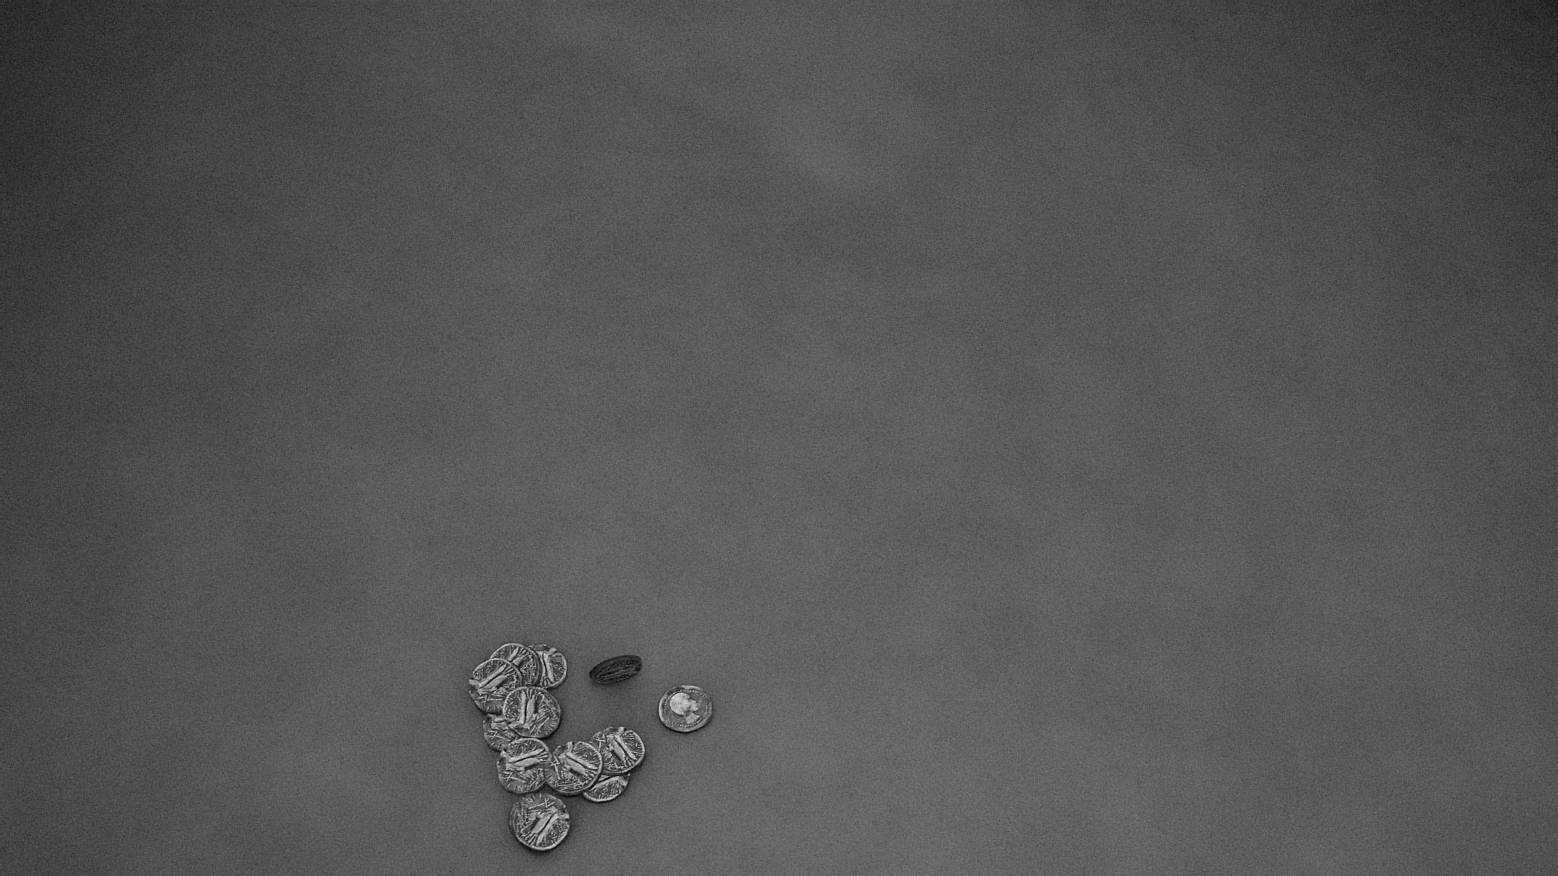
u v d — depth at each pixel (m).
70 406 0.412
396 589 0.409
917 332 0.551
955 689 0.452
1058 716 0.458
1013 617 0.478
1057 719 0.457
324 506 0.418
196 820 0.352
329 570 0.406
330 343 0.456
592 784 0.384
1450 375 0.652
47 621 0.371
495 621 0.413
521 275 0.501
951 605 0.472
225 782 0.360
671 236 0.539
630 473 0.463
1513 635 0.555
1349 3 0.864
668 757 0.404
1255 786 0.467
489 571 0.423
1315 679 0.505
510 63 0.571
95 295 0.438
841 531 0.476
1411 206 0.736
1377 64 0.825
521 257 0.507
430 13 0.574
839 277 0.556
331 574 0.405
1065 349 0.573
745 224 0.557
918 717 0.440
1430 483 0.597
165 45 0.514
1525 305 0.712
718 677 0.426
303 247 0.477
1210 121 0.723
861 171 0.602
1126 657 0.483
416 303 0.478
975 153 0.637
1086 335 0.583
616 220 0.534
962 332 0.559
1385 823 0.475
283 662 0.385
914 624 0.462
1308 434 0.591
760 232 0.557
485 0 0.591
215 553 0.398
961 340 0.556
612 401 0.479
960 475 0.511
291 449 0.427
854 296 0.552
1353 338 0.645
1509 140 0.820
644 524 0.452
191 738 0.364
